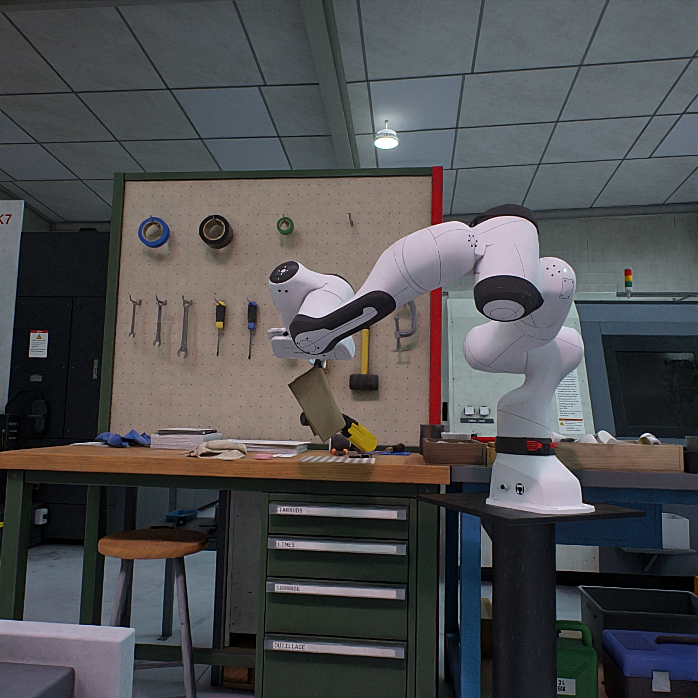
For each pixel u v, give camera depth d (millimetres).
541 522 1118
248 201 2301
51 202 10696
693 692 1563
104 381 2274
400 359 2181
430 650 1544
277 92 7315
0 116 8041
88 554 2112
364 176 2262
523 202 10317
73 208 10919
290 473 1597
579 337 1303
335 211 2261
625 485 1526
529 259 1020
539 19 6108
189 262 2301
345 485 1613
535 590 1231
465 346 1338
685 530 3235
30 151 8939
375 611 1572
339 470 1584
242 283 2271
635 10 5999
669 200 10294
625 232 10861
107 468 1650
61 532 4327
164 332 2284
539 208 10574
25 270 4560
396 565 1578
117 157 9022
